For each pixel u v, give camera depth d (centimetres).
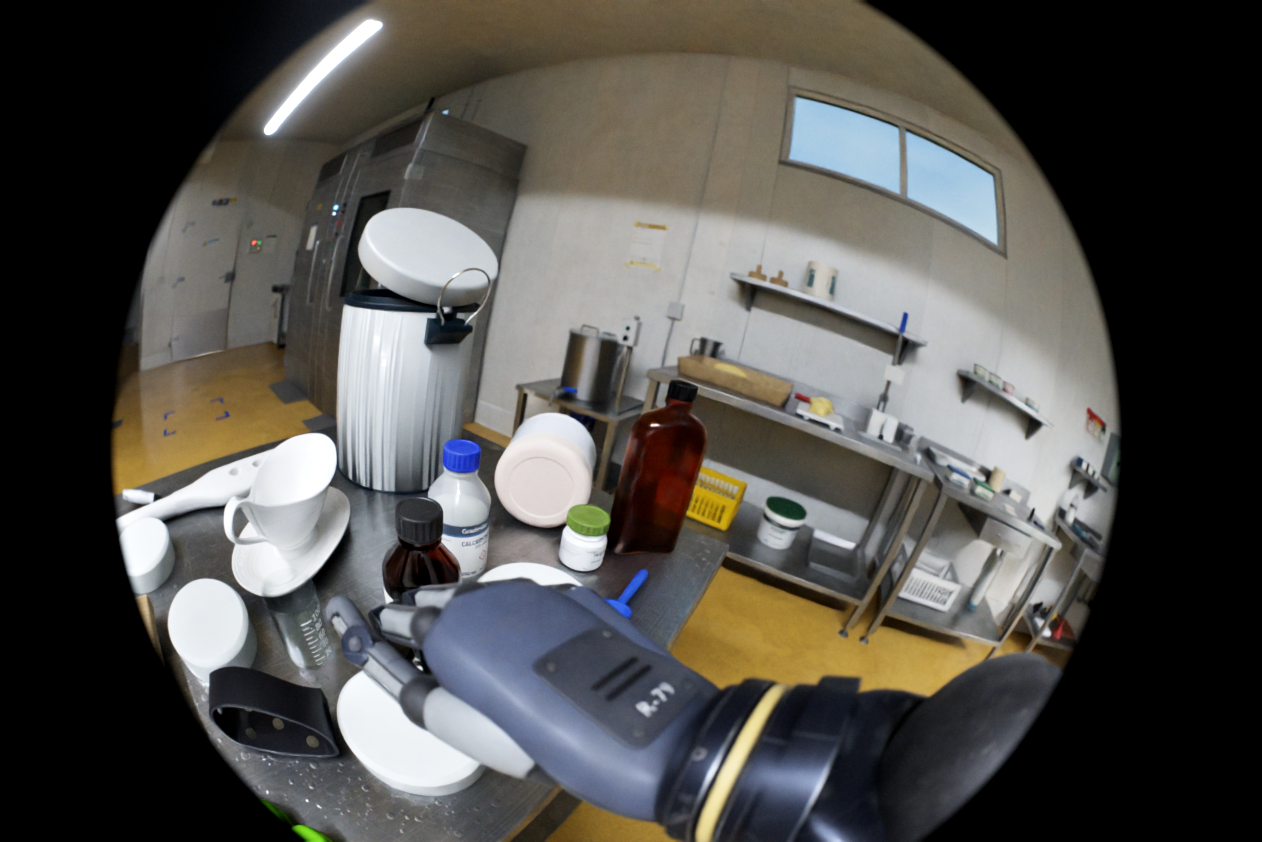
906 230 167.9
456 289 44.9
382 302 43.1
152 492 25.5
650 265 244.9
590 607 15.1
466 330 47.3
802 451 227.0
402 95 269.6
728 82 186.9
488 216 258.4
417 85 251.5
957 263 155.7
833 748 5.8
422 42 163.4
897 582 150.9
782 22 112.9
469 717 9.6
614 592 44.5
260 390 278.9
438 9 117.8
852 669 143.2
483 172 234.1
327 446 39.8
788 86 171.5
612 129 232.1
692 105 203.7
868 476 210.6
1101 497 103.9
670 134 216.6
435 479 55.2
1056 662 102.1
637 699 9.9
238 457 44.4
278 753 12.6
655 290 247.3
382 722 19.2
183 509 27.1
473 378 311.8
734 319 230.0
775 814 5.2
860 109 155.3
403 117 323.1
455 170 213.6
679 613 43.0
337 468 52.6
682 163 219.3
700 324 239.6
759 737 7.4
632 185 237.2
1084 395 111.3
